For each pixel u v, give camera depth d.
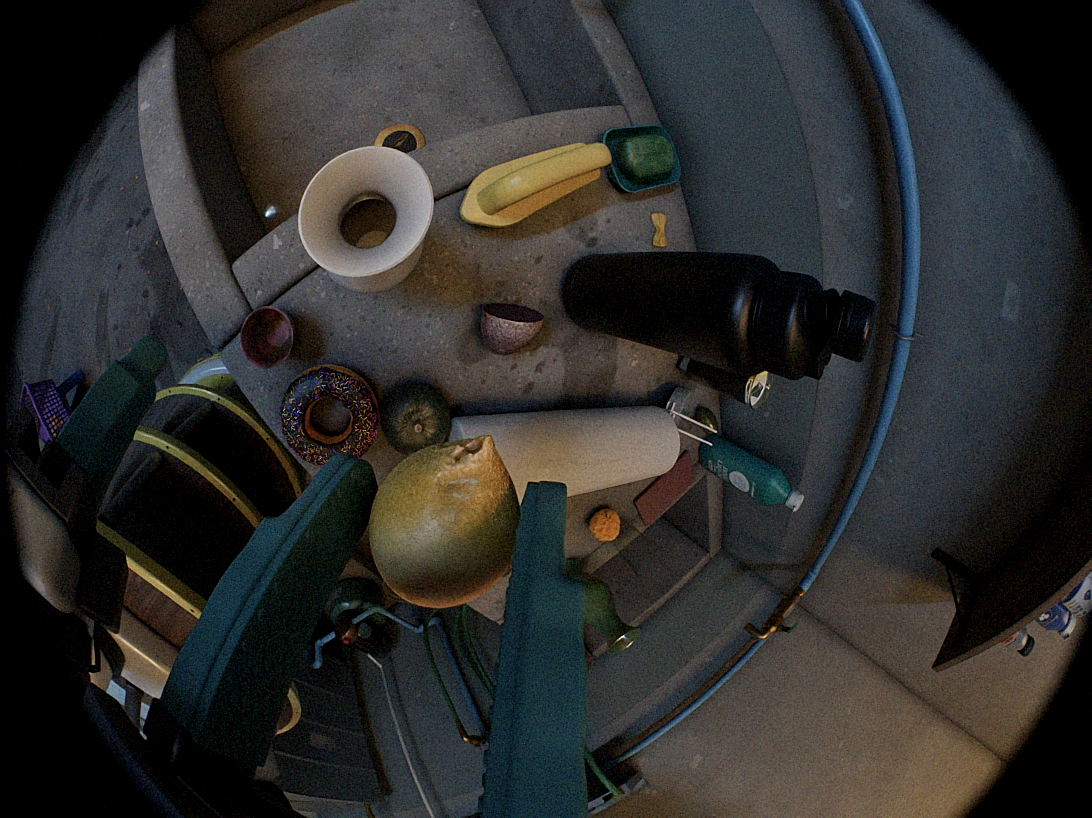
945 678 0.204
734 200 0.330
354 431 0.271
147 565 0.111
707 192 0.354
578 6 0.174
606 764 0.555
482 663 0.945
